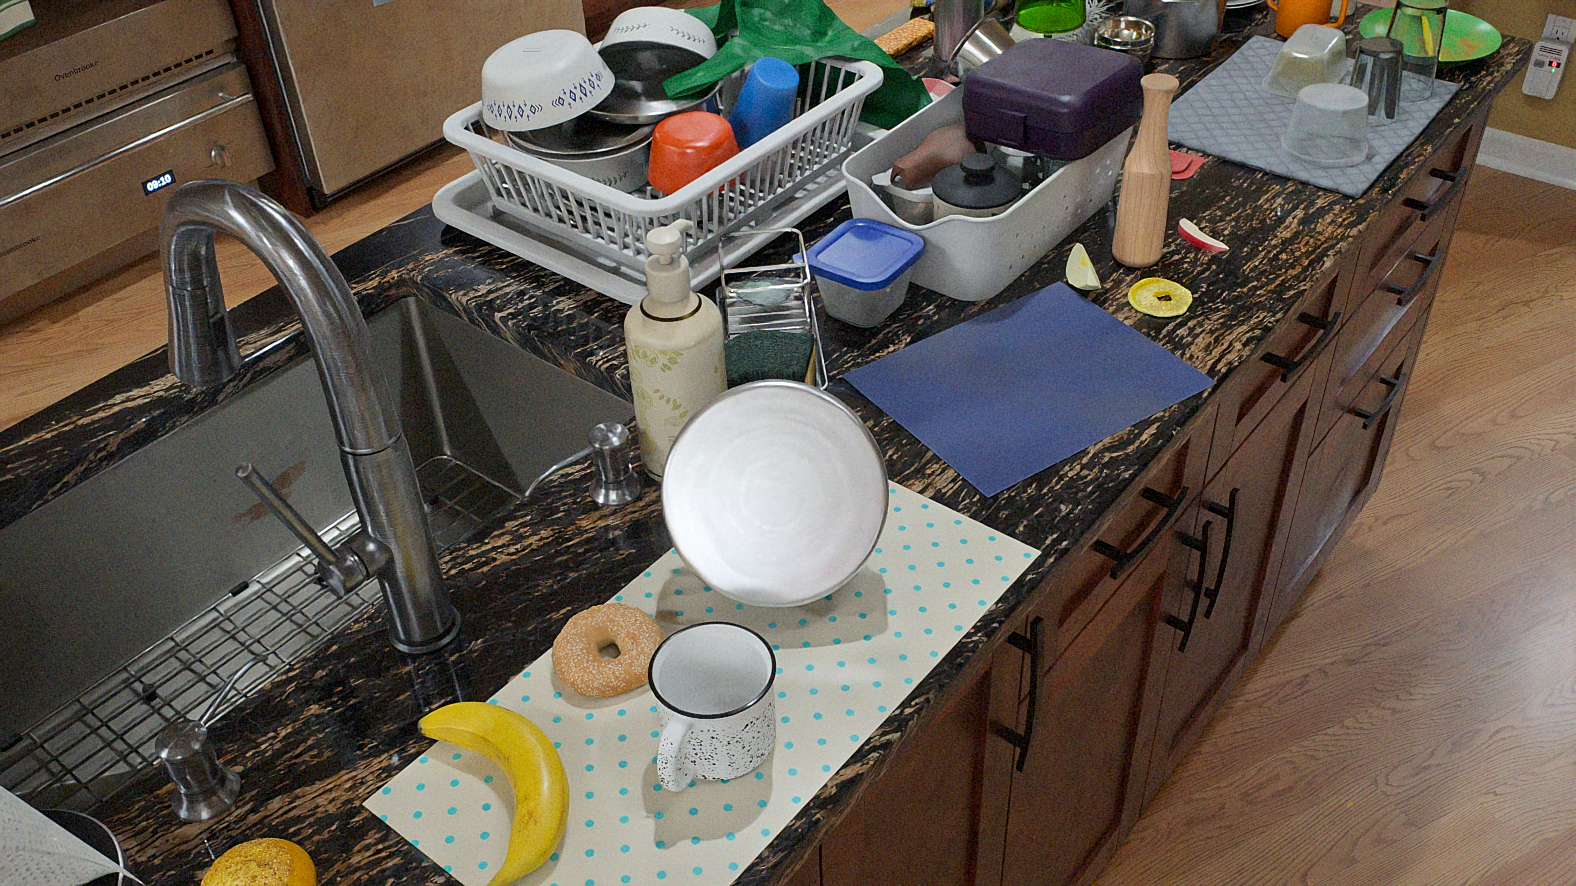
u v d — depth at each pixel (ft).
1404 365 7.267
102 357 10.162
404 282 5.230
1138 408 4.438
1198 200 5.410
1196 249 5.143
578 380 4.858
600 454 4.090
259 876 3.109
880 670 3.648
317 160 11.156
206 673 4.778
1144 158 4.806
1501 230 10.764
